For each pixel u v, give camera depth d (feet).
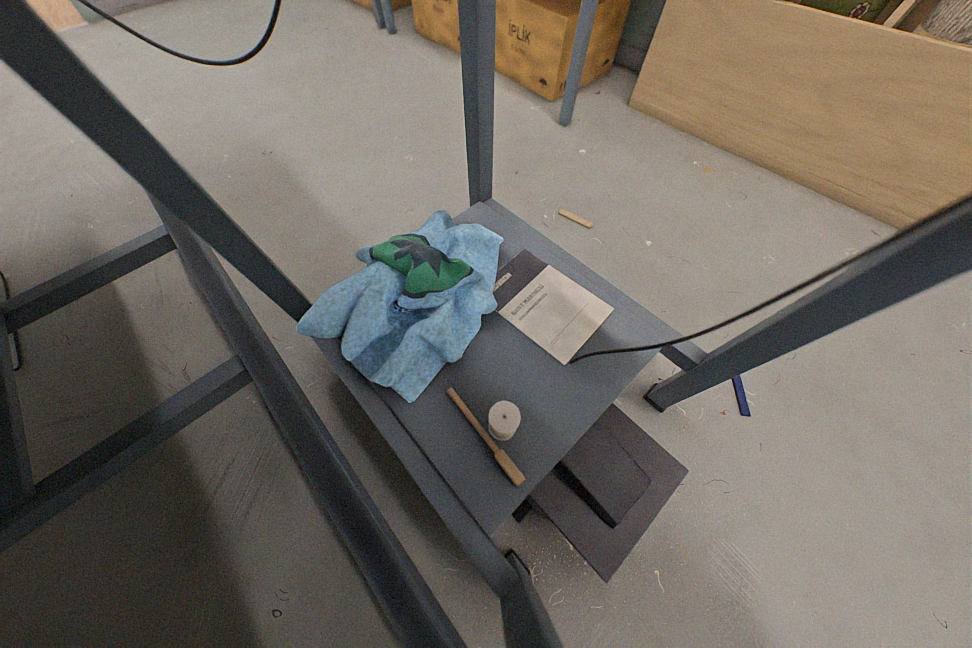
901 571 1.777
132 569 1.883
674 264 2.849
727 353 1.508
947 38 2.315
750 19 2.861
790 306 1.247
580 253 2.941
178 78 4.793
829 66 2.690
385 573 1.316
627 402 2.271
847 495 1.959
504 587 1.284
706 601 1.740
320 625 1.738
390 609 1.261
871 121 2.701
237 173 3.654
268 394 1.701
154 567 1.885
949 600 1.713
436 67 4.727
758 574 1.789
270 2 6.170
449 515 1.409
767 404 2.236
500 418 1.343
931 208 2.744
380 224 3.195
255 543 1.928
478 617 1.735
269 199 3.423
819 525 1.890
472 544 1.356
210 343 2.598
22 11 0.717
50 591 1.844
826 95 2.799
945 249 0.810
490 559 1.329
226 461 2.158
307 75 4.723
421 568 1.846
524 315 1.829
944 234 0.796
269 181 3.569
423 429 1.552
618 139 3.755
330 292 1.654
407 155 3.724
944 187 2.627
